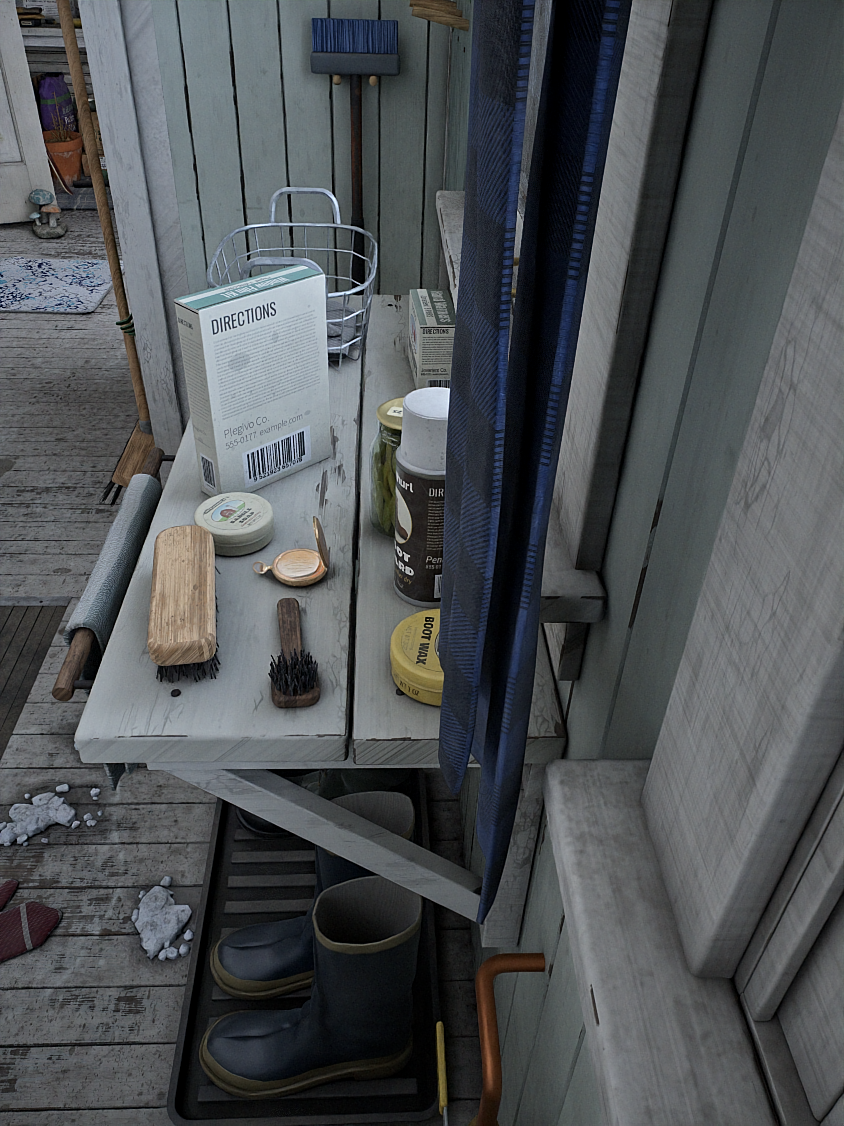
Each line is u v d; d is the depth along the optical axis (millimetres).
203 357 822
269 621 778
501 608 480
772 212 332
